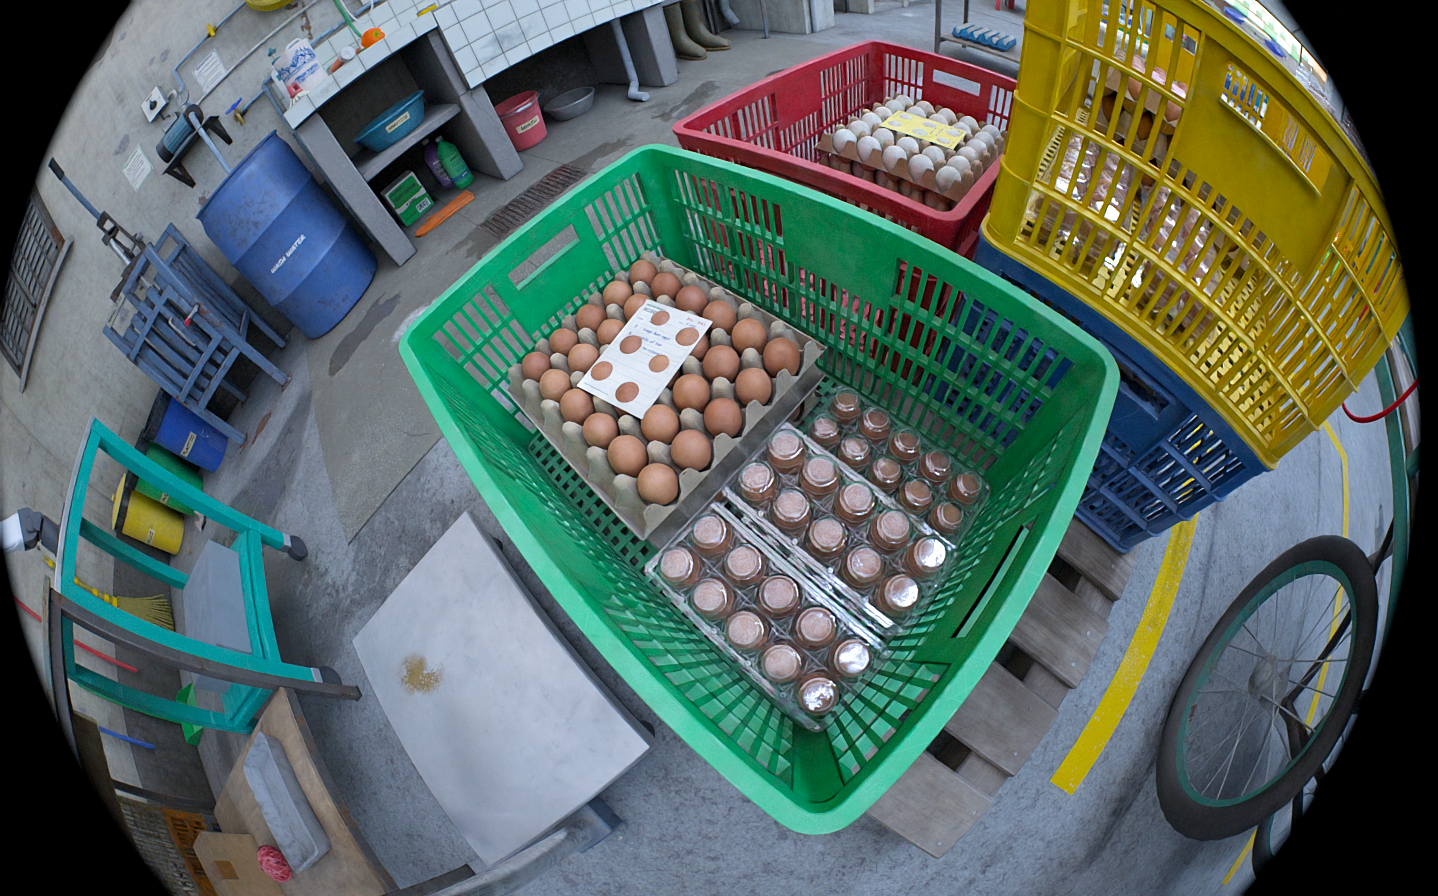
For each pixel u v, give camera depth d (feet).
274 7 1.665
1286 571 0.710
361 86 3.680
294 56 2.097
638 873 1.486
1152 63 0.350
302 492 3.167
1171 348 0.781
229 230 2.563
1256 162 0.254
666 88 5.539
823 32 6.380
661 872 1.481
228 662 1.291
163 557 3.285
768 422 1.755
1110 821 0.977
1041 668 1.366
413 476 2.939
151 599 2.451
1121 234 0.734
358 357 3.854
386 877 0.984
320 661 2.310
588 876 1.488
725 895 1.368
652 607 1.443
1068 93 1.290
